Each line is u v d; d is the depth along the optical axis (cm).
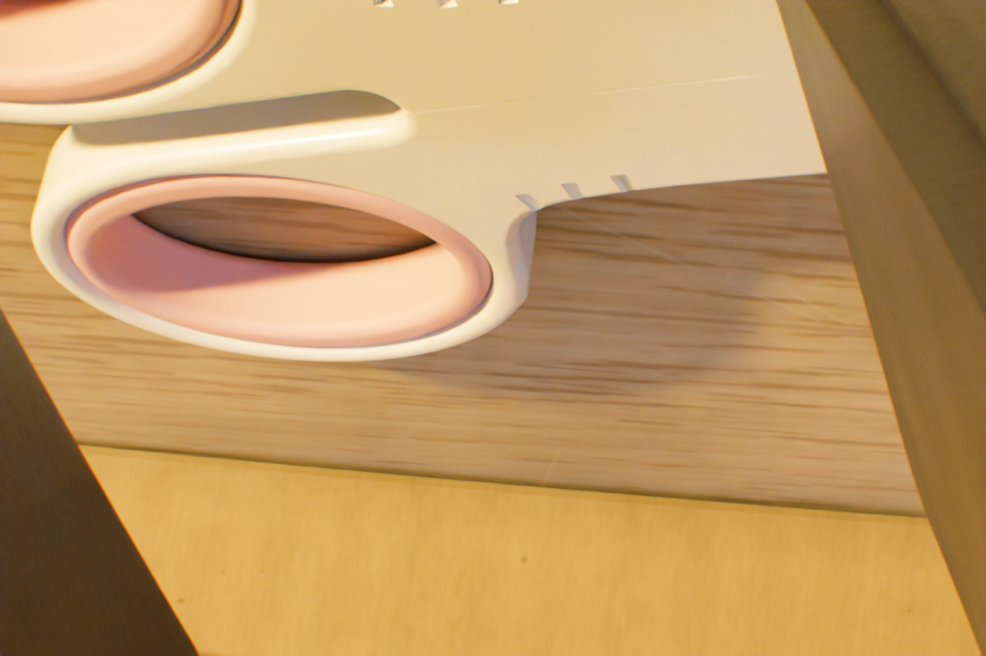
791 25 6.3
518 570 18.3
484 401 17.0
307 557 18.6
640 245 13.6
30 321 16.6
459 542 18.5
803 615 17.8
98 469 19.3
